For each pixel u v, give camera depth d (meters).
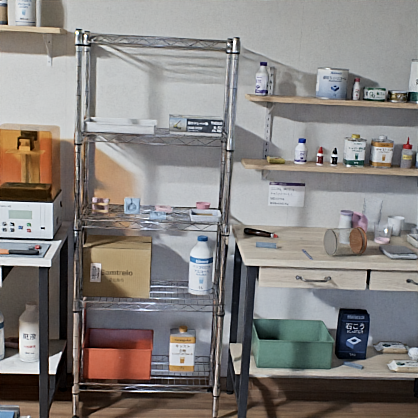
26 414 2.779
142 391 2.742
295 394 3.060
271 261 2.432
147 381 3.040
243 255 2.478
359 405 2.992
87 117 2.744
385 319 3.049
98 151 2.809
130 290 2.692
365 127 2.852
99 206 2.660
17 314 2.944
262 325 2.942
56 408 2.837
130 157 2.822
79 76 2.455
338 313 2.882
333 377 3.097
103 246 2.664
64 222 2.832
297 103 2.813
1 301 2.927
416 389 3.077
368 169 2.719
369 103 2.660
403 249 2.580
